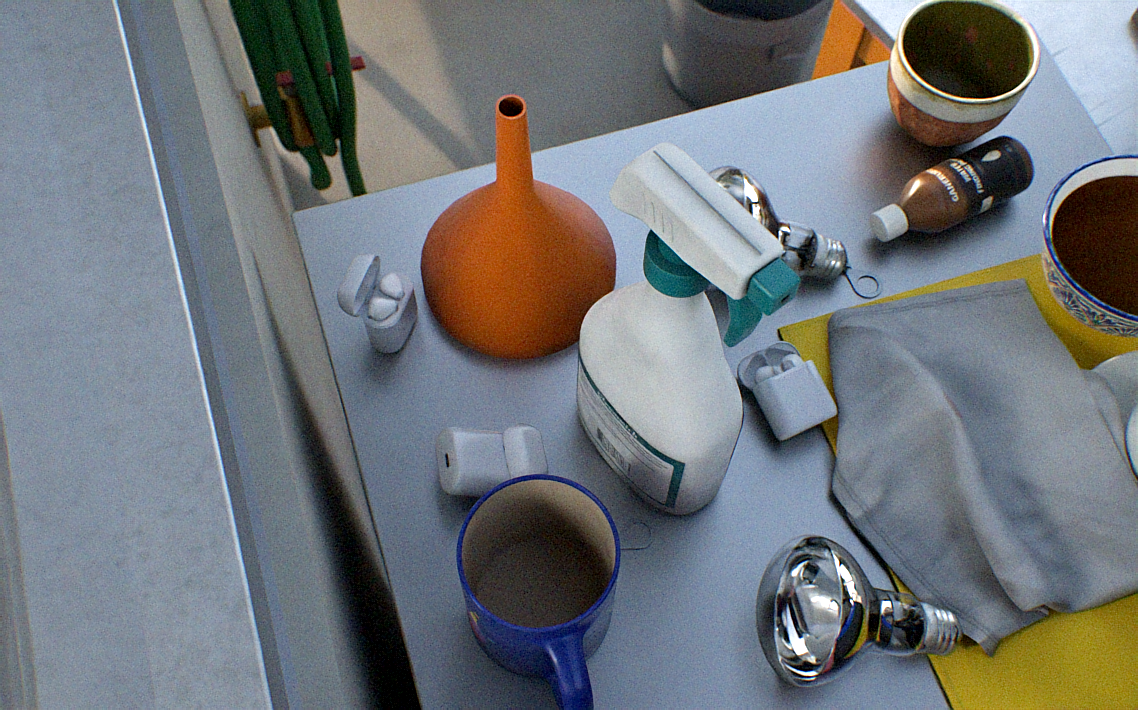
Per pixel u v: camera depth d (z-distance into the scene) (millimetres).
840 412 730
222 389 668
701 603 697
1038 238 812
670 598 698
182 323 628
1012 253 806
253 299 715
